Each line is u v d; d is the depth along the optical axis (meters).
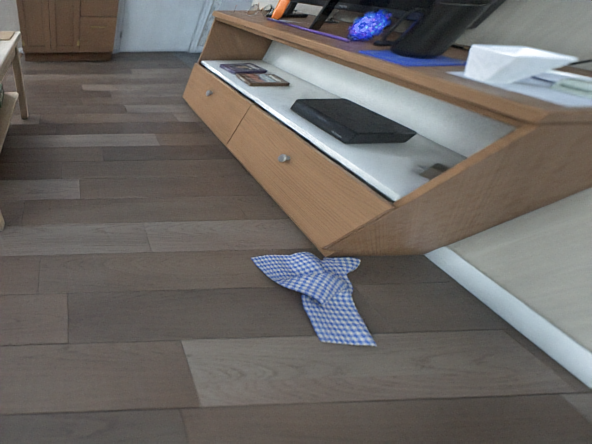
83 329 0.602
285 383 0.524
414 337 0.588
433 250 0.733
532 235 0.580
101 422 0.479
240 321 0.615
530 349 0.569
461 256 0.686
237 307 0.640
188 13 2.240
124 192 0.963
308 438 0.463
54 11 1.931
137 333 0.595
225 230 0.825
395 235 0.652
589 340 0.519
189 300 0.653
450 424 0.477
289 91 1.014
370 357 0.558
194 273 0.710
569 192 0.524
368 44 0.677
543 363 0.550
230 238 0.801
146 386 0.520
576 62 0.495
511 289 0.609
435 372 0.537
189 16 2.258
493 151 0.427
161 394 0.511
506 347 0.572
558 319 0.552
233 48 1.303
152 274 0.708
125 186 0.989
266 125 0.889
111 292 0.670
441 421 0.480
